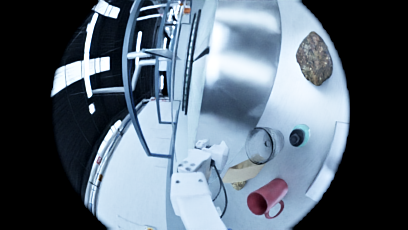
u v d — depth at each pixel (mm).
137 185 851
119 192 545
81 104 1460
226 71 329
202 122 541
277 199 64
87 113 1998
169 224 400
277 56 157
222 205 346
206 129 523
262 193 96
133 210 392
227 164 432
